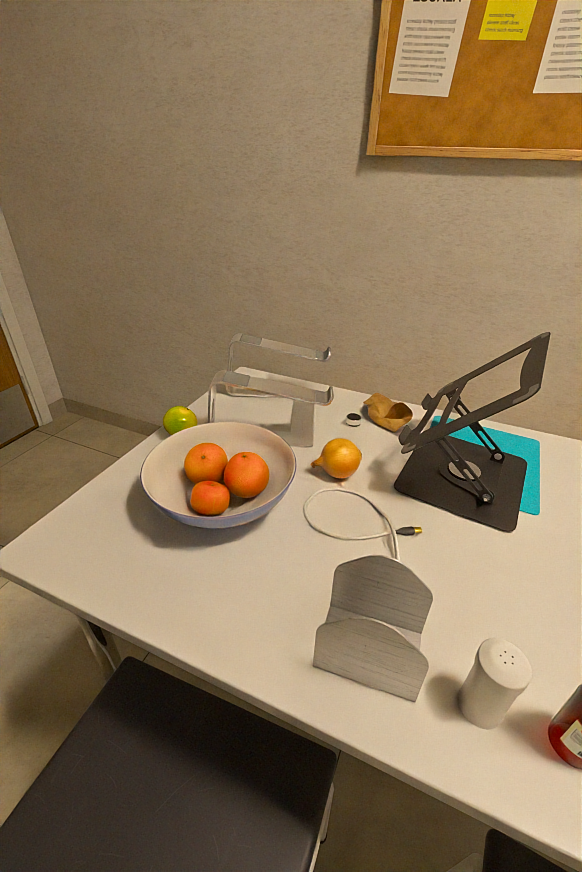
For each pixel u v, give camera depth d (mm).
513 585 595
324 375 1565
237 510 681
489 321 1242
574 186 1014
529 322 1201
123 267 1688
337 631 440
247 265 1465
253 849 567
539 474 804
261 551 635
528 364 648
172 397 1956
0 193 1753
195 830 581
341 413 980
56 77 1401
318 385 1096
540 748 431
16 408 2071
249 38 1128
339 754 1039
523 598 578
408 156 1118
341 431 916
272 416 961
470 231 1147
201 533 662
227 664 494
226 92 1217
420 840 911
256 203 1344
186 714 701
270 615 547
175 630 527
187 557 622
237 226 1408
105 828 581
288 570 607
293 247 1368
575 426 1294
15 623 1302
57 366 2189
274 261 1418
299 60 1108
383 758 420
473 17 930
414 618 516
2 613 1328
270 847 569
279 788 622
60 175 1589
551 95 942
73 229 1693
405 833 919
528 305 1181
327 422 946
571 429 1304
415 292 1285
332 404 1014
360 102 1101
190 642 515
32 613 1331
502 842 579
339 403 1019
